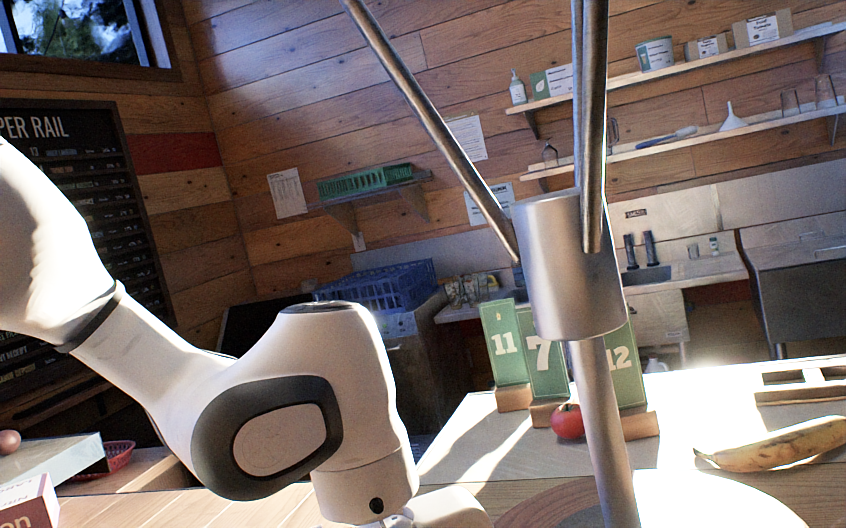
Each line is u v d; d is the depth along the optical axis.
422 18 3.760
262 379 0.512
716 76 3.341
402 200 3.997
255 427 0.492
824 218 3.273
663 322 3.115
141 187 3.654
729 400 1.022
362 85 3.945
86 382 3.009
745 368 1.130
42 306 0.462
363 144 4.010
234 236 4.327
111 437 3.202
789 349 3.461
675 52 3.380
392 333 3.403
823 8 3.146
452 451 1.069
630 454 0.926
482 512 0.599
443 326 3.688
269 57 4.105
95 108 3.401
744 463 0.802
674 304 3.085
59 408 2.796
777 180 3.333
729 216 3.433
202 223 4.063
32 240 0.426
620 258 3.618
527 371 1.093
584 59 0.514
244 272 4.358
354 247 4.155
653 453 0.914
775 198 3.350
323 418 0.519
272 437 0.497
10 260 0.418
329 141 4.078
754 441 0.810
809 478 0.772
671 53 3.214
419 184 3.913
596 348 0.621
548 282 0.597
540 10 3.551
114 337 0.553
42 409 2.783
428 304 3.542
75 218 0.462
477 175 0.625
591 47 0.505
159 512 1.097
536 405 1.076
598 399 0.626
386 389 0.565
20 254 0.422
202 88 4.284
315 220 4.208
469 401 1.276
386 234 4.070
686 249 3.502
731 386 1.071
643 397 0.979
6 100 2.949
